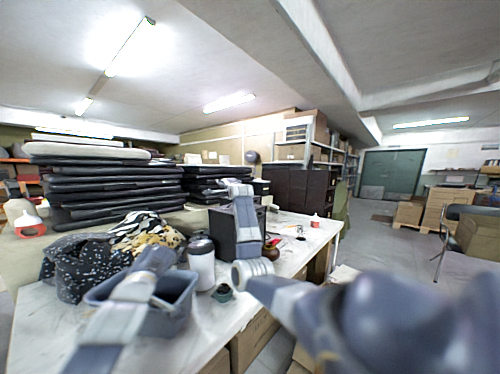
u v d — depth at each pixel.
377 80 2.095
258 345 0.906
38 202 1.107
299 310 0.223
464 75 1.828
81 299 0.472
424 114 3.351
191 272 0.453
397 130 4.729
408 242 2.386
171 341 0.379
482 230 1.253
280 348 0.960
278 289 0.285
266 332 0.951
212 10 0.849
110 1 1.131
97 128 3.980
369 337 0.127
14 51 1.635
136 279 0.321
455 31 1.345
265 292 0.311
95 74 2.026
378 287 0.150
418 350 0.111
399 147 5.106
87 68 1.904
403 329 0.121
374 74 1.964
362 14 1.206
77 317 0.437
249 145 3.762
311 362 0.786
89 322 0.231
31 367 0.327
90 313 0.449
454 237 1.660
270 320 0.961
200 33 1.392
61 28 1.356
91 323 0.231
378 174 5.635
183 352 0.357
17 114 3.142
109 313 0.247
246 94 2.530
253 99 2.711
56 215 0.762
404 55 1.633
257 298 0.334
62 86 2.339
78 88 2.394
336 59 1.519
